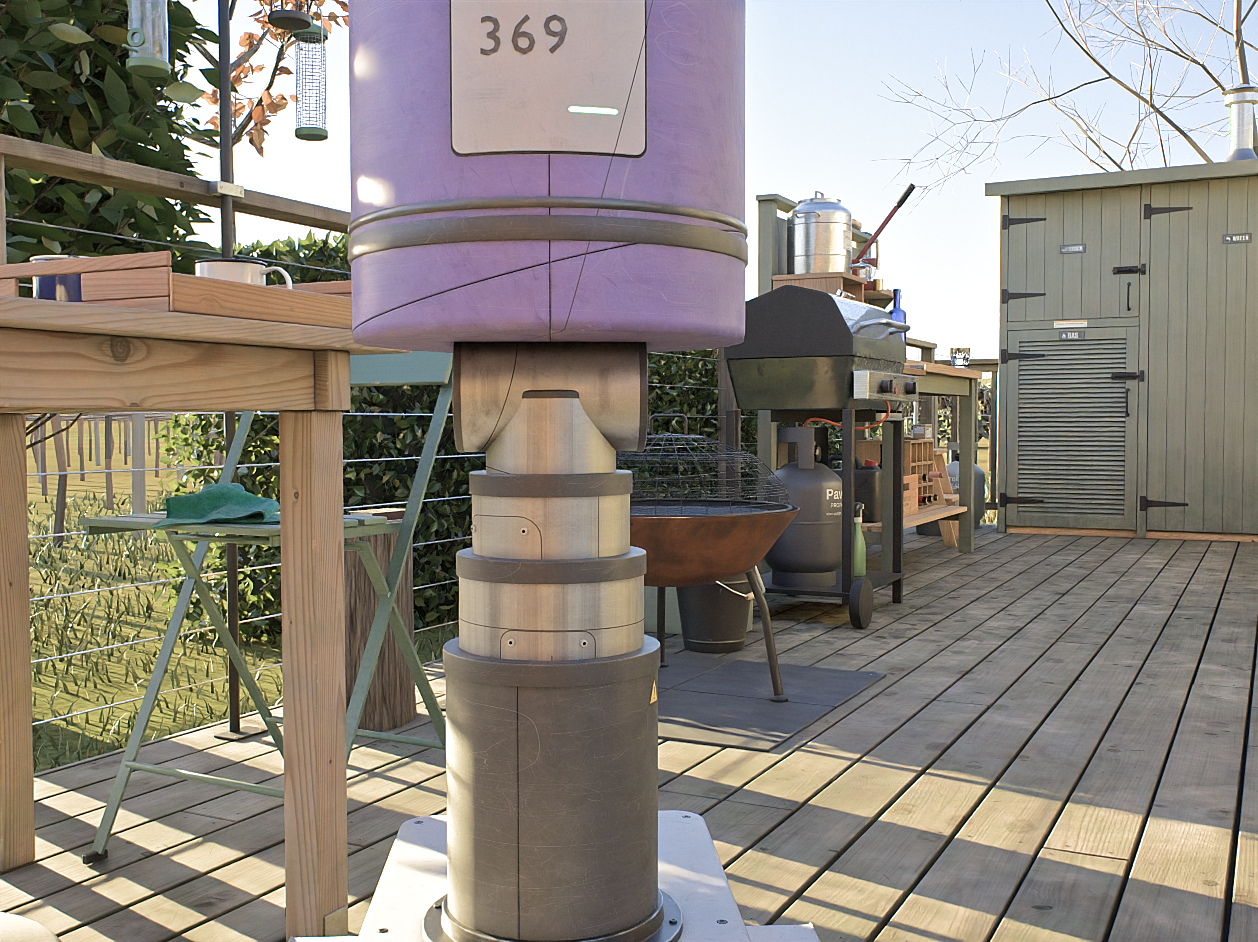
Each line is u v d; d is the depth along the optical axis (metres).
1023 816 1.974
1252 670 3.211
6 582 1.735
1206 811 1.995
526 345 0.904
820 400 3.820
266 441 3.710
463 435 0.903
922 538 6.669
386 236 0.827
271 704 2.847
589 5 0.785
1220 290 6.416
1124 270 6.613
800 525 3.878
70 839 1.877
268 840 1.869
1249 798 2.062
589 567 0.877
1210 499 6.473
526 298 0.790
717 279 0.851
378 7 0.829
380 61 0.829
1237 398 6.398
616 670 0.879
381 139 0.831
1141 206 6.575
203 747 2.408
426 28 0.801
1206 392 6.464
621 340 0.890
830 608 4.178
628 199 0.799
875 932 1.537
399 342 0.905
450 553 4.240
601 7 0.787
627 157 0.798
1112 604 4.247
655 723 0.927
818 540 3.879
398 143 0.819
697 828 1.175
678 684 2.949
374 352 1.514
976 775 2.203
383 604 1.725
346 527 1.677
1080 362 6.747
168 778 2.199
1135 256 6.597
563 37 0.782
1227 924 1.621
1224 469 6.438
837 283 4.819
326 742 1.477
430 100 0.802
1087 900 1.627
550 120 0.784
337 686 1.493
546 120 0.784
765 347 3.869
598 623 0.884
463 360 0.893
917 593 4.535
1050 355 6.826
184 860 1.785
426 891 1.019
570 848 0.871
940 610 4.127
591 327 0.795
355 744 2.427
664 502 3.172
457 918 0.909
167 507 1.693
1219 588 4.646
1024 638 3.590
